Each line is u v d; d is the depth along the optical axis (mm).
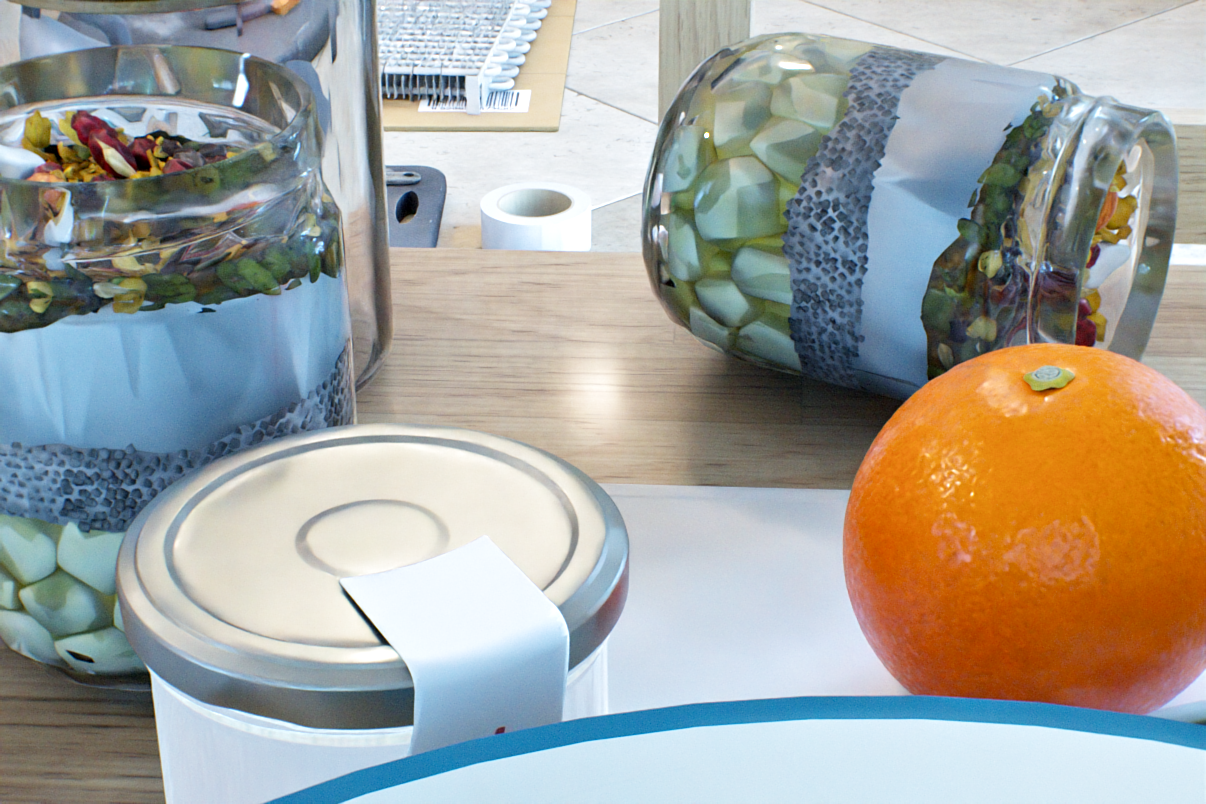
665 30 897
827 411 593
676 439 581
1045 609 427
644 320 639
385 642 376
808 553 531
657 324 637
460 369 615
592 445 579
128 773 464
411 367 616
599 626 389
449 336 632
